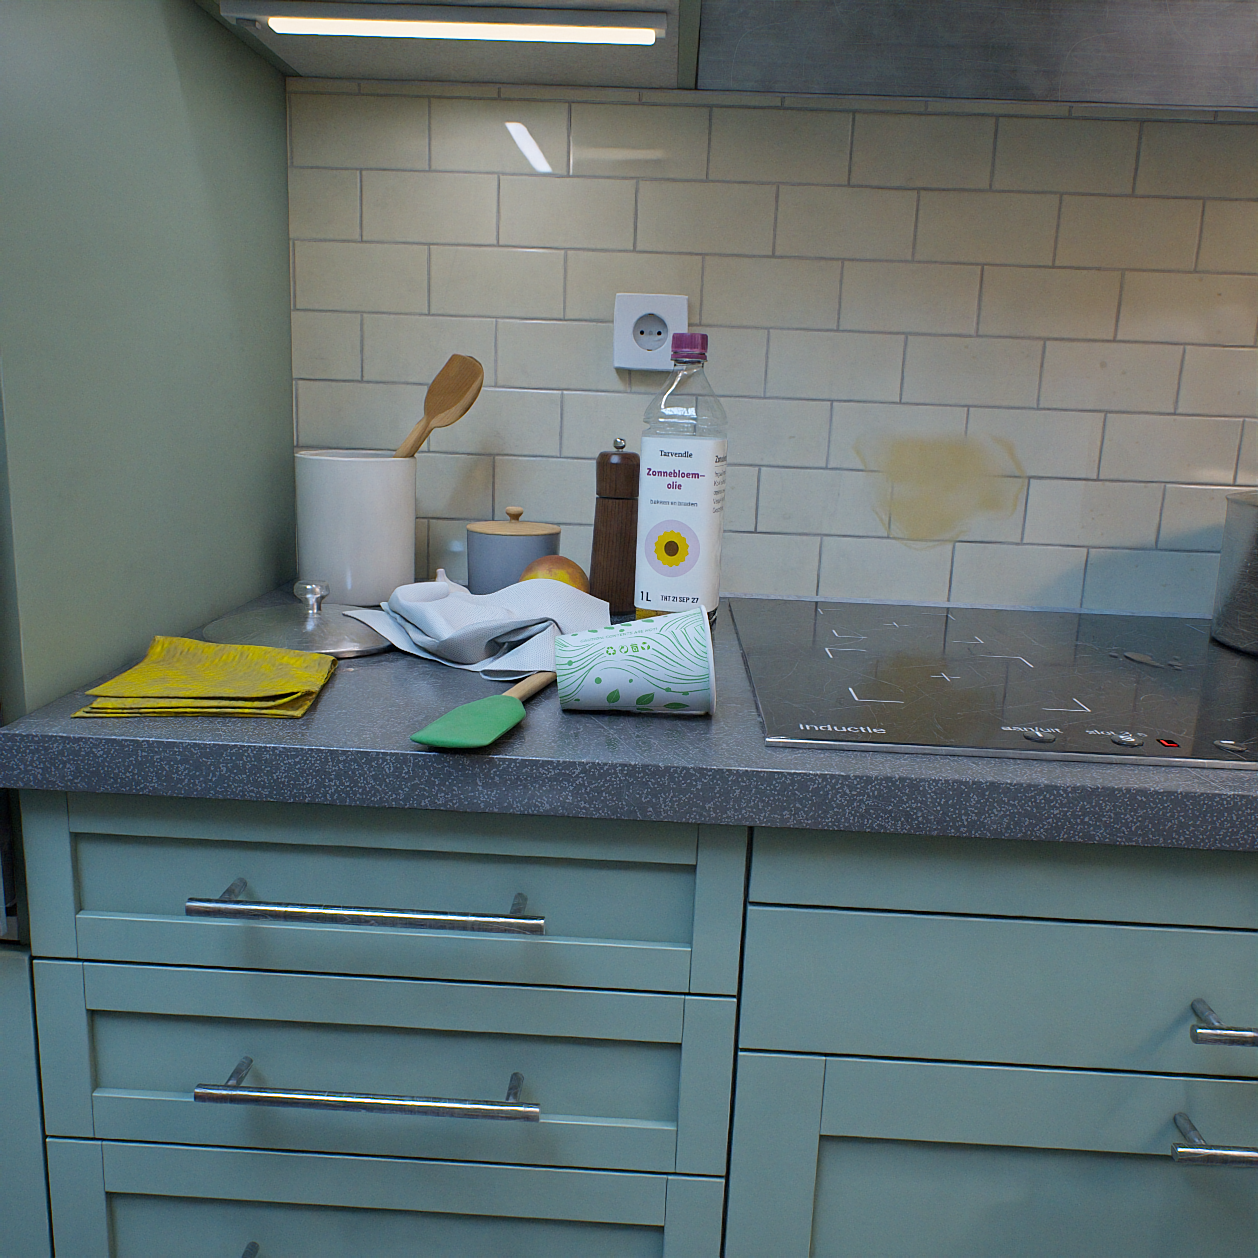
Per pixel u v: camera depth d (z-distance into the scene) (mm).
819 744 763
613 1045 794
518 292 1254
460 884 773
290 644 943
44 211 765
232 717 782
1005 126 1200
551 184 1229
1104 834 719
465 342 1268
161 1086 815
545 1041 796
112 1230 842
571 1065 799
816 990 771
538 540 1178
